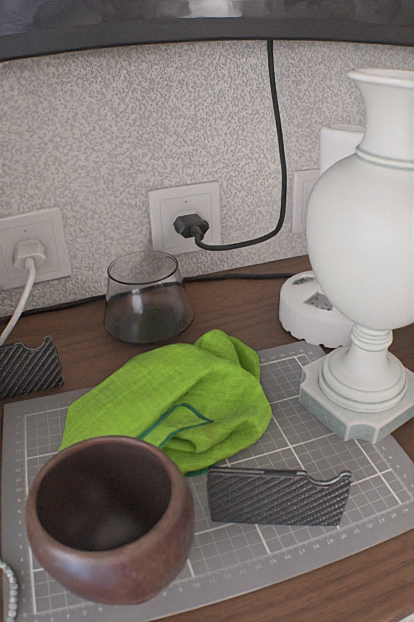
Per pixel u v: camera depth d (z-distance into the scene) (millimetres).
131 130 478
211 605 253
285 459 346
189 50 455
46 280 517
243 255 608
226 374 388
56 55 410
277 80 505
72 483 264
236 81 490
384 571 266
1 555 275
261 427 346
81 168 478
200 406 376
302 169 575
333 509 284
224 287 567
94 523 271
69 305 533
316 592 258
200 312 523
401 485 319
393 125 259
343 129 420
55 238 497
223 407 376
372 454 346
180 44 448
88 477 271
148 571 203
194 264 588
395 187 262
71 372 439
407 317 299
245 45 472
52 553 196
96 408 362
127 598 207
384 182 265
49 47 344
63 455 244
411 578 260
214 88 486
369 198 265
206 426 341
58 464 245
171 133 495
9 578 255
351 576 265
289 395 406
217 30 386
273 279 581
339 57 515
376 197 263
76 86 433
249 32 396
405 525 291
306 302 486
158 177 516
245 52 476
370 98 259
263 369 436
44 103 430
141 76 452
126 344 475
